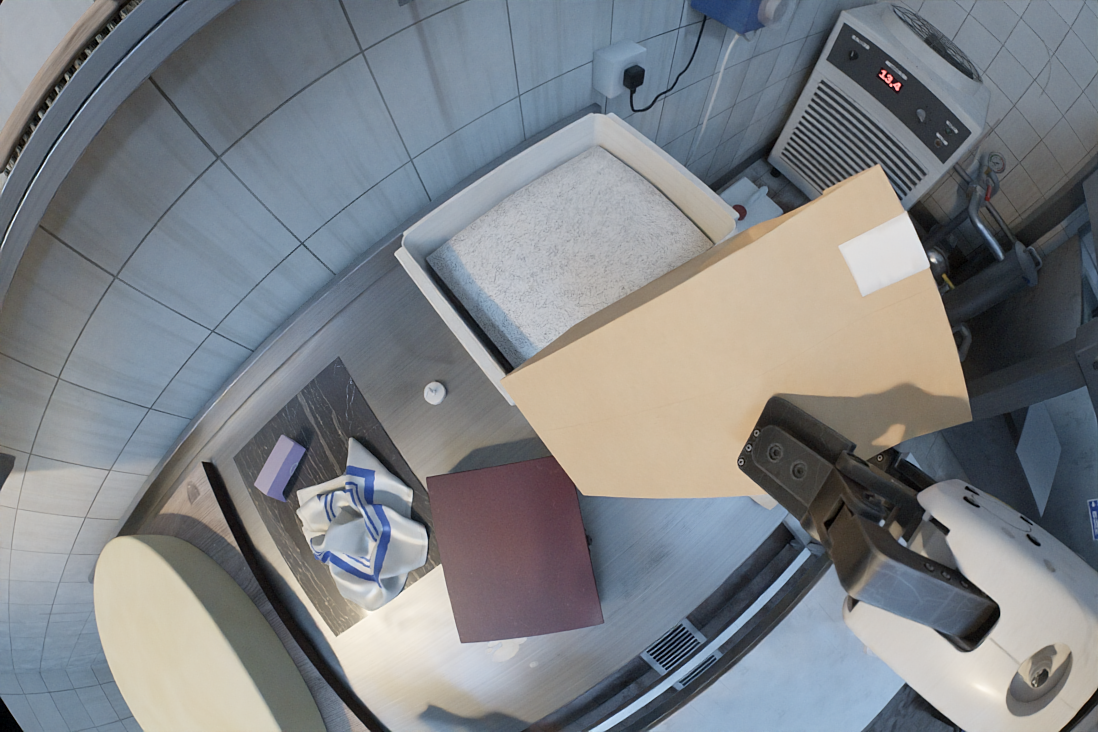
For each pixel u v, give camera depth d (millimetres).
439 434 558
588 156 618
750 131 1366
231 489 530
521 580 436
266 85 290
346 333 607
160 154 242
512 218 573
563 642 468
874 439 133
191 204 316
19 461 181
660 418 187
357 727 391
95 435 340
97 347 290
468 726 423
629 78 594
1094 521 391
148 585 341
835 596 471
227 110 275
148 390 411
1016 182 936
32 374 191
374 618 477
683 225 570
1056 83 418
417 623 476
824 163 1370
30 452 206
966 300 903
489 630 416
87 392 299
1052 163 674
